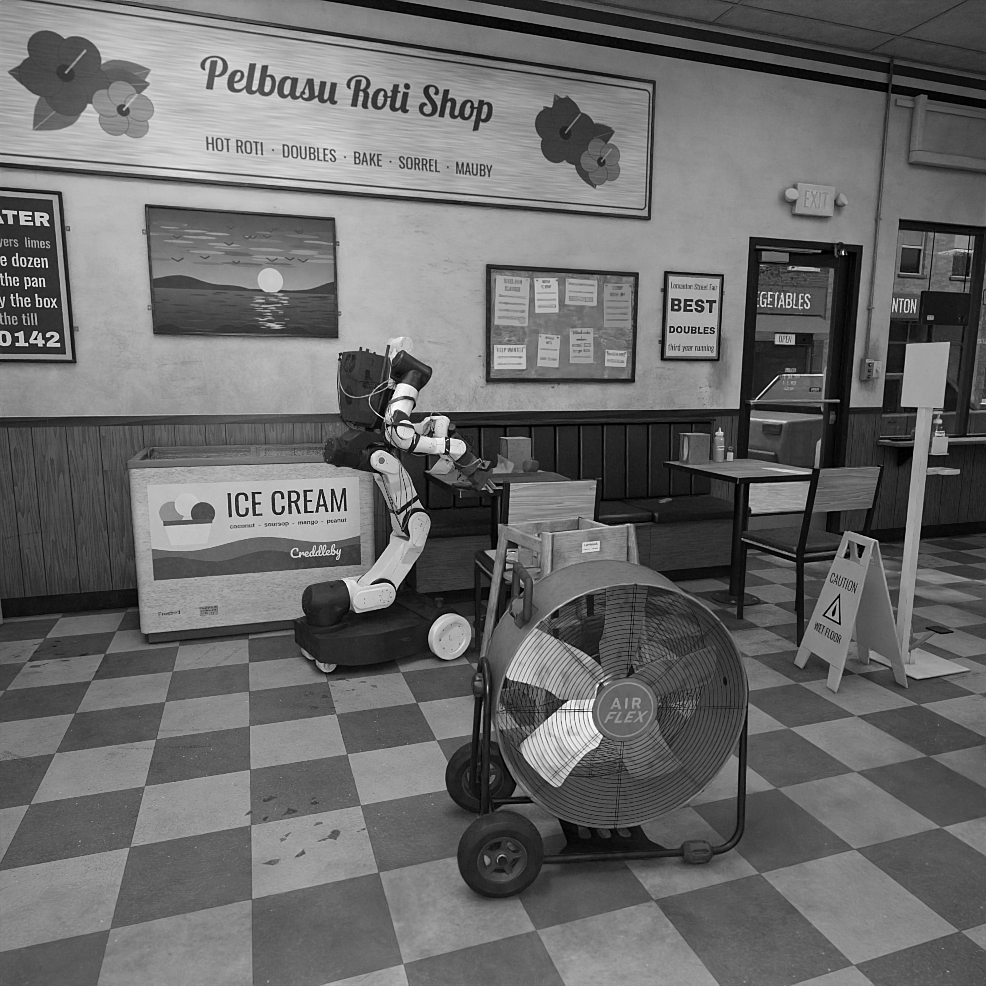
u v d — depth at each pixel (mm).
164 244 3692
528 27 4116
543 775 1910
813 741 2511
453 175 4098
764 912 1709
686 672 1933
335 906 1721
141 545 3278
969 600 4108
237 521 3394
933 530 5704
